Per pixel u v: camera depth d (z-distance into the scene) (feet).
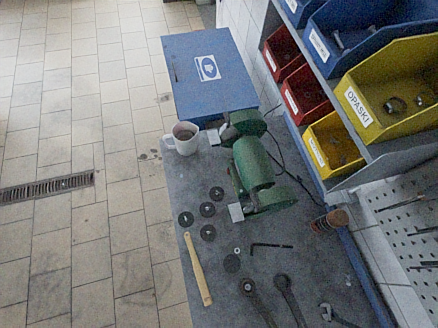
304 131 2.390
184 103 4.164
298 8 1.954
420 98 1.710
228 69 4.578
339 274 3.082
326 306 2.876
